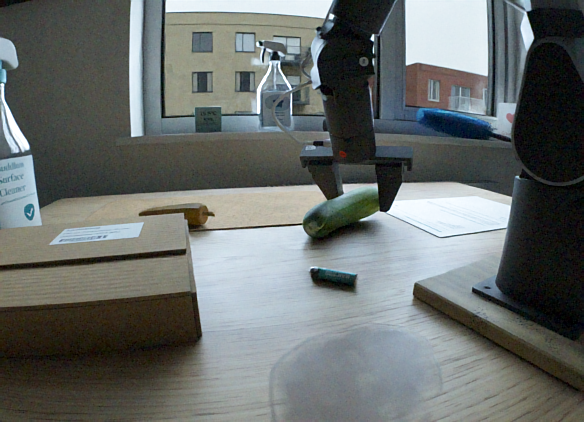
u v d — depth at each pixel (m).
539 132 0.167
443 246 0.368
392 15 1.042
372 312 0.233
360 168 0.980
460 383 0.154
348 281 0.272
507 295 0.212
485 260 0.290
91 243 0.251
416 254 0.345
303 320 0.224
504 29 1.184
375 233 0.419
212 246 0.369
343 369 0.172
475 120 1.048
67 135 0.751
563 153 0.158
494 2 1.150
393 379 0.162
